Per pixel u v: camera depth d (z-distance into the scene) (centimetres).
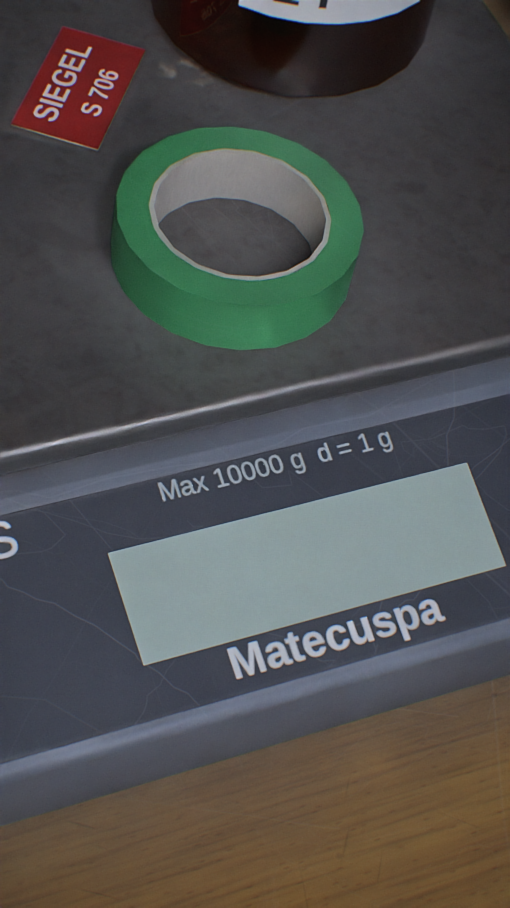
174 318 51.4
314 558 50.6
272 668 49.3
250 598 49.7
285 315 51.1
